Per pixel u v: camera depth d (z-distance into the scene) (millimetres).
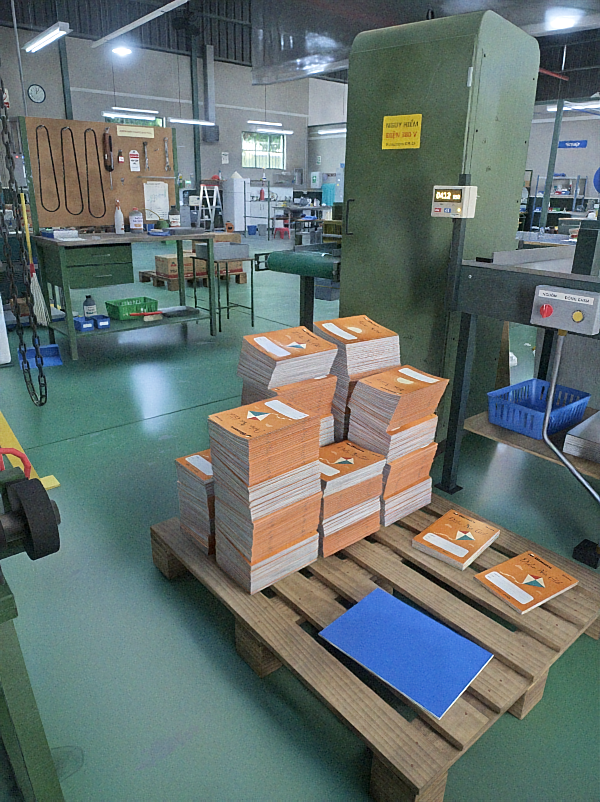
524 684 1250
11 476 1073
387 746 1083
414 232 2251
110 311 4474
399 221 2281
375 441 1734
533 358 4200
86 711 1300
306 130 17197
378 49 2141
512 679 1238
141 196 4456
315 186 17330
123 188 4347
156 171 4475
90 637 1519
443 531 1741
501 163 2300
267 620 1402
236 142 15801
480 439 2798
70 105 12727
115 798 1111
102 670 1415
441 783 1070
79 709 1305
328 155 16821
